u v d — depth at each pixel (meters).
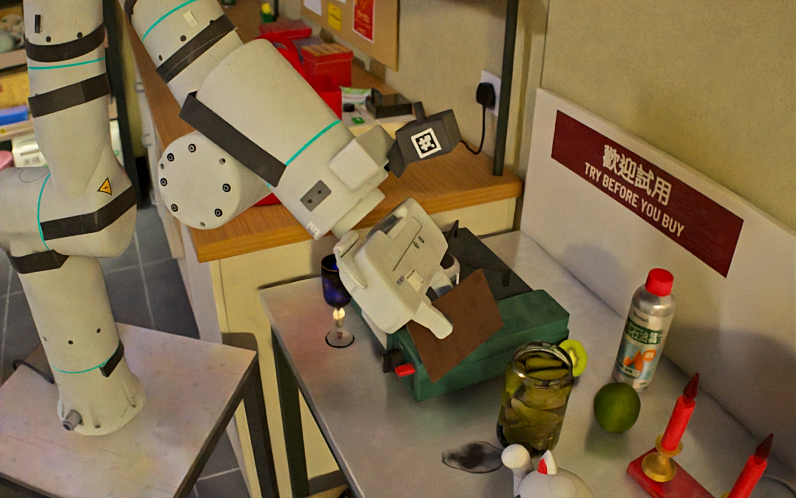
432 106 1.716
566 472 0.643
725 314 0.921
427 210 1.321
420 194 1.325
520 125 1.367
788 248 0.790
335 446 0.895
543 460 0.643
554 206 1.282
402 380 0.987
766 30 0.763
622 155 1.068
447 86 1.618
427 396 0.953
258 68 0.594
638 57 1.006
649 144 1.022
